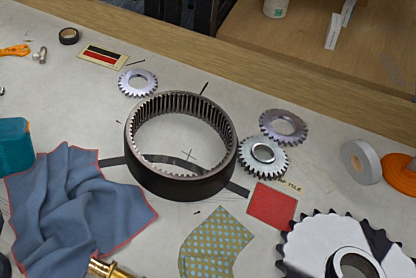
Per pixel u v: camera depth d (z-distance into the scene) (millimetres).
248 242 688
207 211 735
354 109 849
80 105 950
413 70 1018
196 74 1014
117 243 683
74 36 1127
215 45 964
